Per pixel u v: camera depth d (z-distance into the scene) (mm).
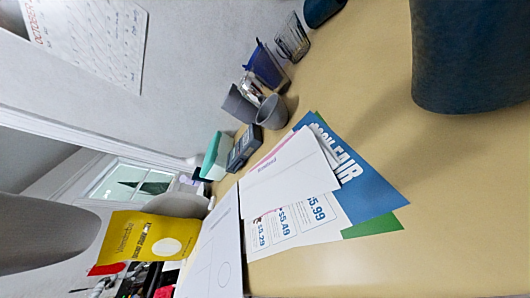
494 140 77
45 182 1381
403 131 118
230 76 445
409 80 128
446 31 54
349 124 165
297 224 171
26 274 1020
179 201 451
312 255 142
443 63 65
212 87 461
